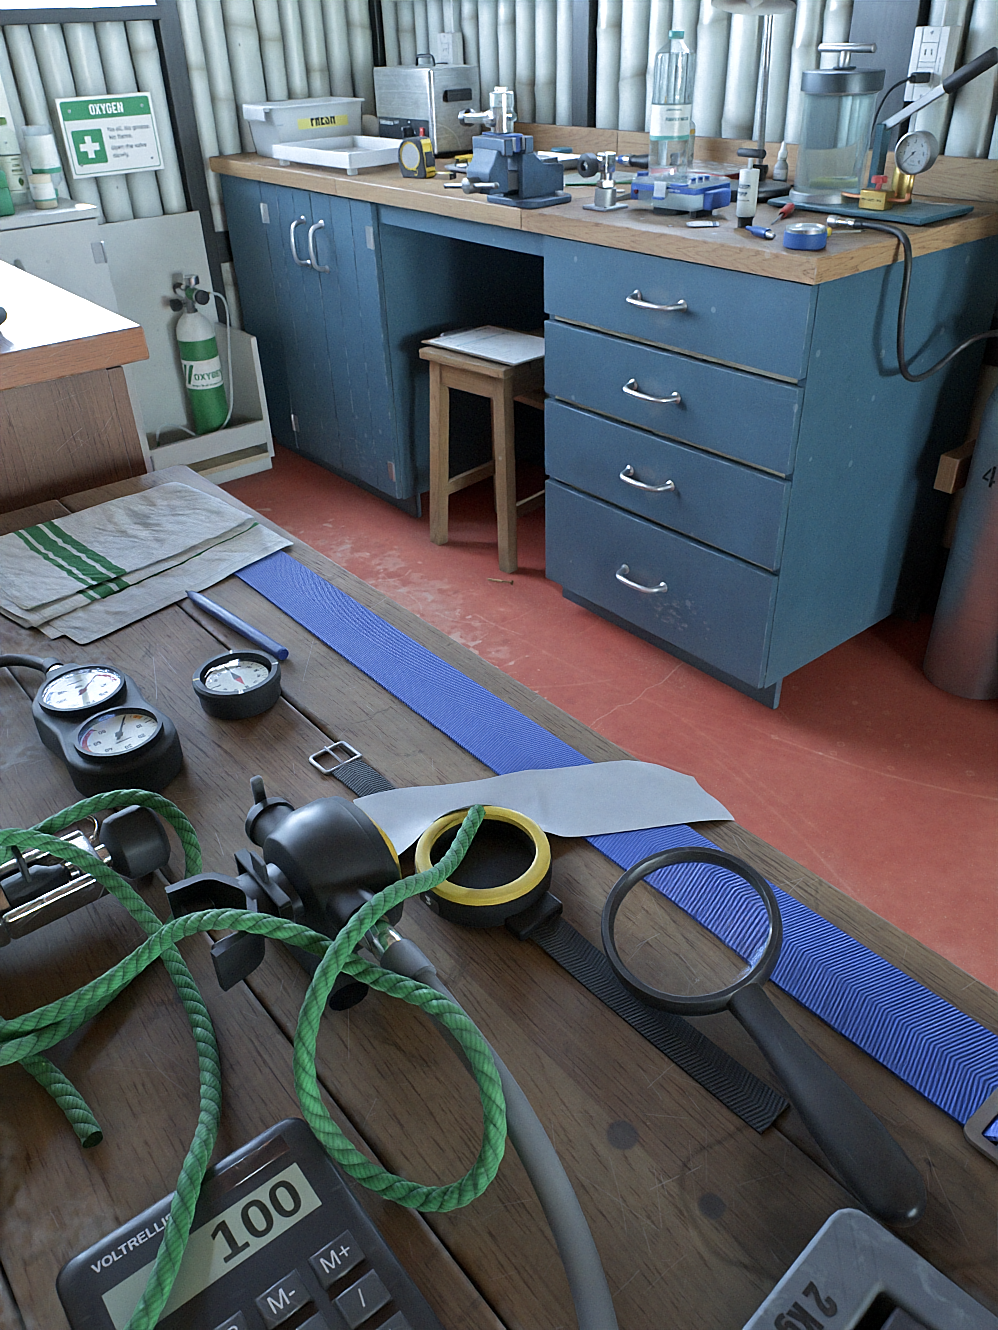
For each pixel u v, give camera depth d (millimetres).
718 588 1961
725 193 1816
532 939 504
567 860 550
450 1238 383
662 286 1795
